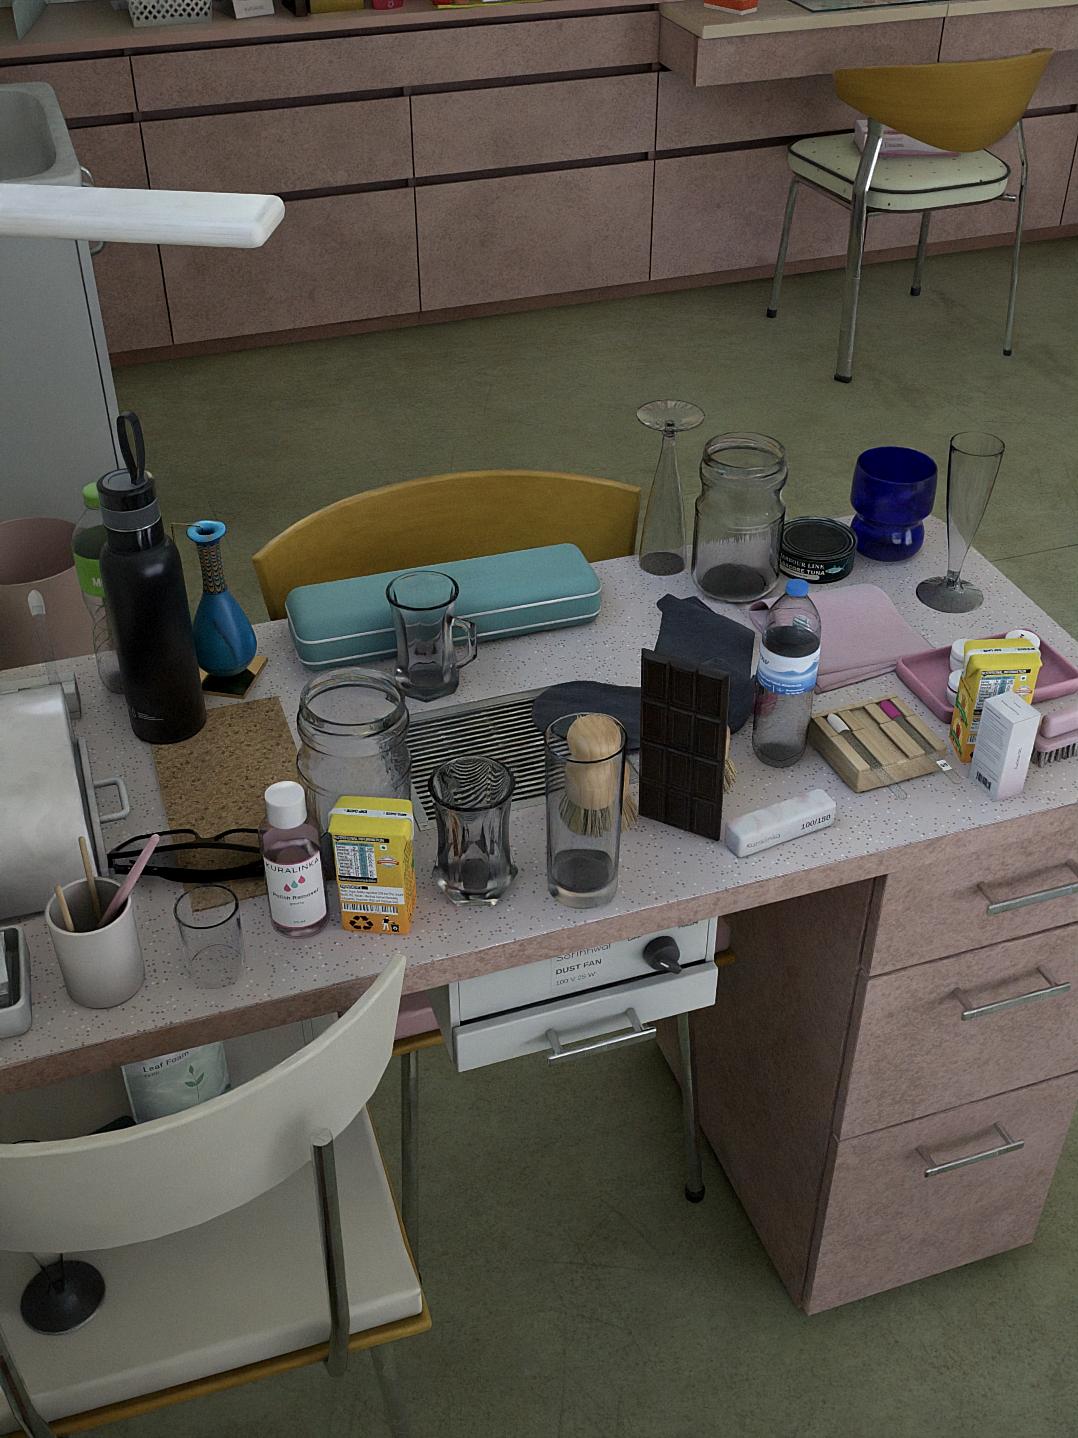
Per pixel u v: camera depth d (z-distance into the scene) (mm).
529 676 1462
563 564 1516
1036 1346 1715
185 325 3747
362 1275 1278
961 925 1377
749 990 1662
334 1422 1647
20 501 2725
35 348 2580
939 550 1643
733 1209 1857
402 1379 1686
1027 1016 1497
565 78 3748
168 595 1293
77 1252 1296
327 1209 1095
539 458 3390
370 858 1143
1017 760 1294
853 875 1273
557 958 1235
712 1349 1713
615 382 3697
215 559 1379
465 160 3739
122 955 1109
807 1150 1593
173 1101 1373
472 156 3739
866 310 4041
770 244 4140
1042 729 1342
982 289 4153
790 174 4041
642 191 3934
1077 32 3833
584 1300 1761
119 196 1100
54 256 2505
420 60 3570
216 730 1392
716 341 3886
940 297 4110
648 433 3484
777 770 1349
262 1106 1032
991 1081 1543
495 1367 1697
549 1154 1921
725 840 1267
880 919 1334
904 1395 1670
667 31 3675
